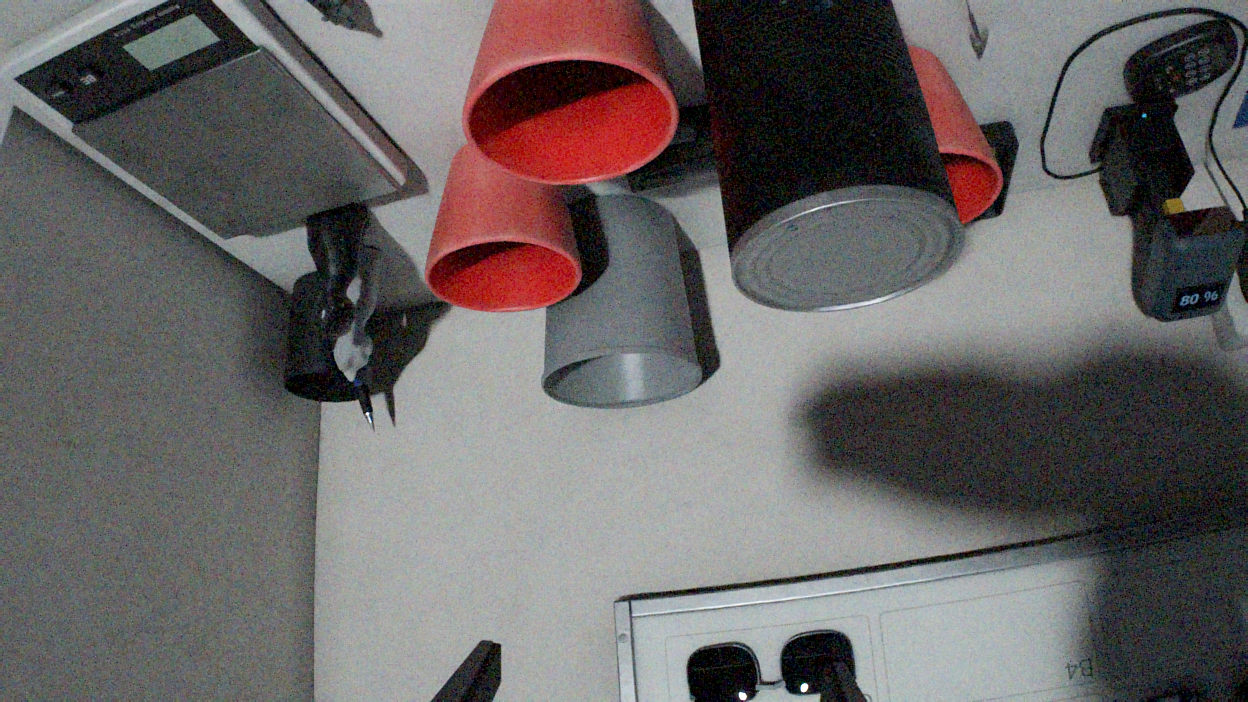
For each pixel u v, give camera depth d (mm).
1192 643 501
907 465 620
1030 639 537
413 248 689
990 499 593
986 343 635
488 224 507
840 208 298
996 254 658
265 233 641
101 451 510
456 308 784
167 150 485
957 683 541
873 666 562
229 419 651
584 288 603
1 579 412
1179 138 531
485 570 683
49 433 468
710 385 688
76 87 423
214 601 591
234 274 686
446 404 750
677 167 533
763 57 330
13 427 441
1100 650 519
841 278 355
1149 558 531
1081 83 527
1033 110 557
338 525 737
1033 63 507
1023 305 637
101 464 508
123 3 375
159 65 419
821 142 304
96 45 395
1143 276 615
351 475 752
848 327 672
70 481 479
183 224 627
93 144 467
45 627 435
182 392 600
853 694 167
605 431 699
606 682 623
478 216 511
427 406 755
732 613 604
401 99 508
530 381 735
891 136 305
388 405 767
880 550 603
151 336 576
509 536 689
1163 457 564
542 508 690
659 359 687
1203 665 493
